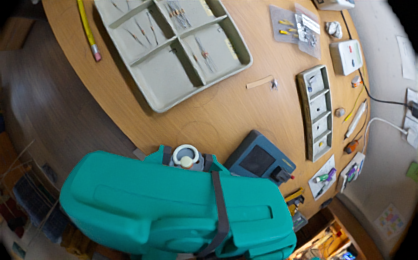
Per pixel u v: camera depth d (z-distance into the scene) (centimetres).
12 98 49.4
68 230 96.1
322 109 17.5
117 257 131.7
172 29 10.9
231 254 7.7
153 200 8.6
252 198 10.9
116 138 93.4
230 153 18.9
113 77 13.4
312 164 22.5
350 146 21.1
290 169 18.9
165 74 13.8
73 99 76.4
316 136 19.4
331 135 18.6
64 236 83.3
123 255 178.6
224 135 17.7
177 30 12.0
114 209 6.5
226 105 16.3
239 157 16.8
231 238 7.6
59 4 5.8
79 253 90.9
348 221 45.4
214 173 12.6
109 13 9.6
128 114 15.3
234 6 11.5
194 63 12.5
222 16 10.7
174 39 11.5
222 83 15.2
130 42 11.8
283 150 19.9
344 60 12.3
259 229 8.0
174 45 12.7
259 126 17.8
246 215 9.3
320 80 15.5
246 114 16.9
